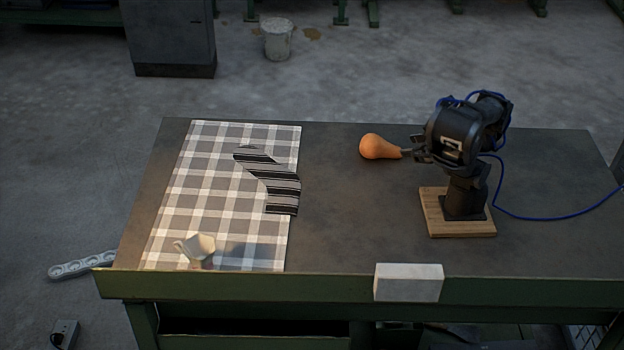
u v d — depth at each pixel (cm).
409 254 124.6
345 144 151.7
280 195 135.6
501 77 338.5
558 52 363.3
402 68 341.2
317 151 149.0
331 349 130.9
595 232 131.8
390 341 176.9
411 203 136.3
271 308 127.8
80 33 355.5
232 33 363.5
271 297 113.2
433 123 97.3
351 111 306.8
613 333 131.3
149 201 133.1
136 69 319.4
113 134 284.0
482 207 130.4
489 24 387.5
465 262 123.6
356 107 309.7
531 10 405.9
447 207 131.0
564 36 379.4
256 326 157.2
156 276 108.5
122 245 123.0
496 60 352.7
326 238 127.0
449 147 104.2
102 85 314.9
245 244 124.3
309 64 340.1
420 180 142.4
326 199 136.1
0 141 276.4
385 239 127.5
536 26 388.2
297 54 347.9
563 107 318.1
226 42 354.9
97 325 204.4
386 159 147.8
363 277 109.1
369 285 110.8
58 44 344.7
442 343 183.4
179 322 149.2
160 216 129.3
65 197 250.6
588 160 151.0
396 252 124.9
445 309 128.5
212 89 316.6
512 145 154.4
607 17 402.8
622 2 400.1
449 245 127.0
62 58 333.4
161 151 146.4
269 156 146.2
